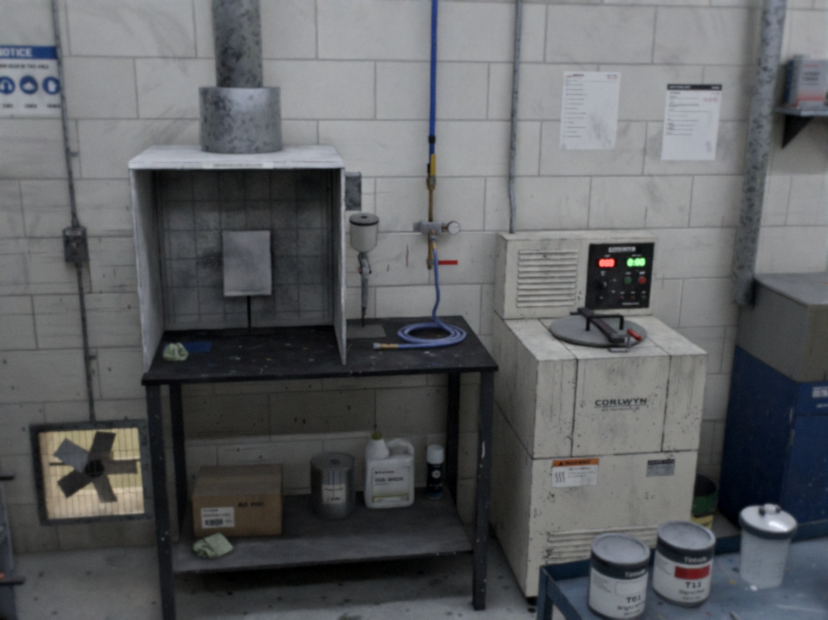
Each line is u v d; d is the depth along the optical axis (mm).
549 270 3206
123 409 3283
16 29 2883
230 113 2743
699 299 3522
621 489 2984
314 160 2634
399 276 3307
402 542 3080
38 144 2988
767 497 3370
